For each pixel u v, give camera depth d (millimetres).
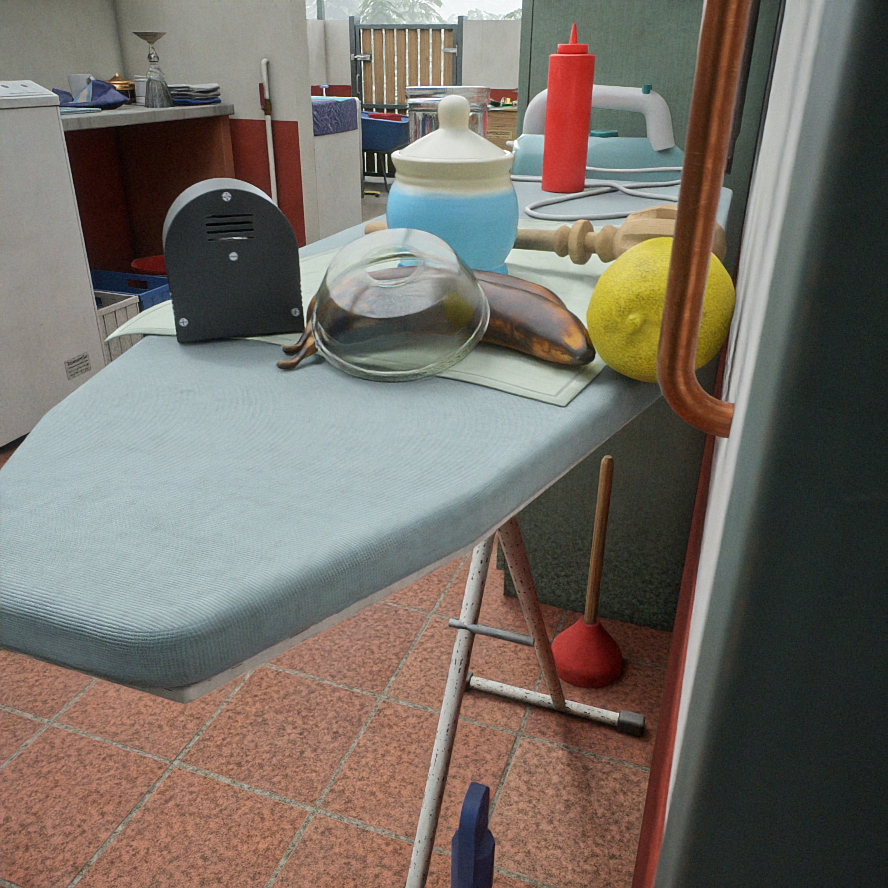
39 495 309
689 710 125
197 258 450
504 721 1386
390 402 396
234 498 309
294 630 274
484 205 557
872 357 62
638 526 1529
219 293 462
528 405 394
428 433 364
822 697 76
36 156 2212
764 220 292
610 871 1132
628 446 1467
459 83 6635
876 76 54
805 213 64
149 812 1213
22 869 1125
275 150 3215
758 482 70
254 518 296
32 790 1246
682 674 339
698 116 241
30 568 266
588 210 900
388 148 6567
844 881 84
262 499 308
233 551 276
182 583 259
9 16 2764
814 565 71
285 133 3170
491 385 413
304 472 329
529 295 450
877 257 59
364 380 422
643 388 441
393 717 1392
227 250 453
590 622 1464
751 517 72
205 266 453
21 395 2293
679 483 1463
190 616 246
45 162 2243
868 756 77
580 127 979
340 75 6940
